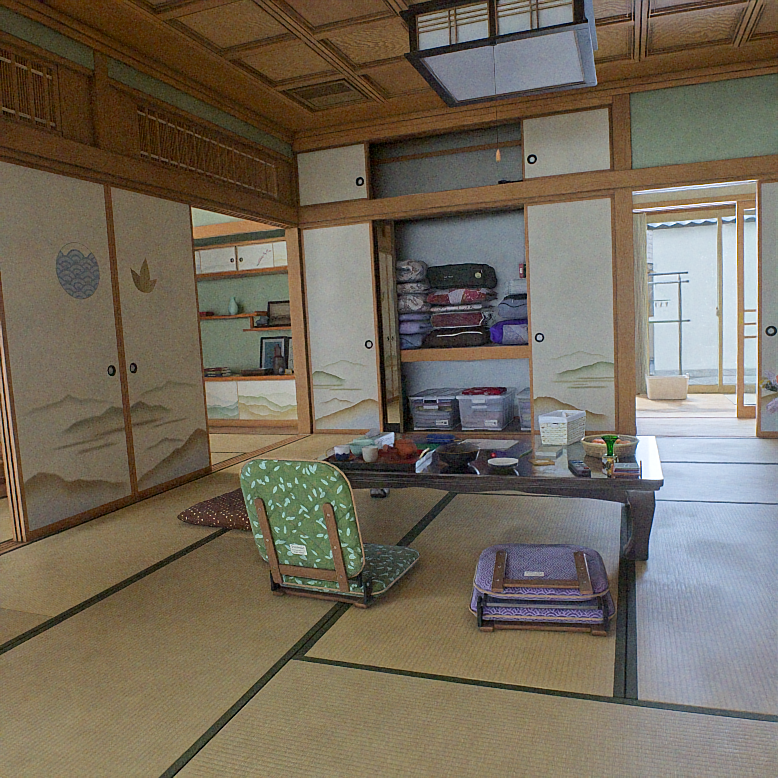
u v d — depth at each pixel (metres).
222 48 3.979
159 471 4.134
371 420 5.887
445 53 2.809
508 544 2.452
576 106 4.940
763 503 3.197
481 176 6.187
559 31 2.632
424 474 2.762
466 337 5.674
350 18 3.686
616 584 2.346
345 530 2.149
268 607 2.310
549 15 2.637
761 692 1.618
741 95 4.567
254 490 2.238
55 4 3.248
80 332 3.539
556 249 5.169
